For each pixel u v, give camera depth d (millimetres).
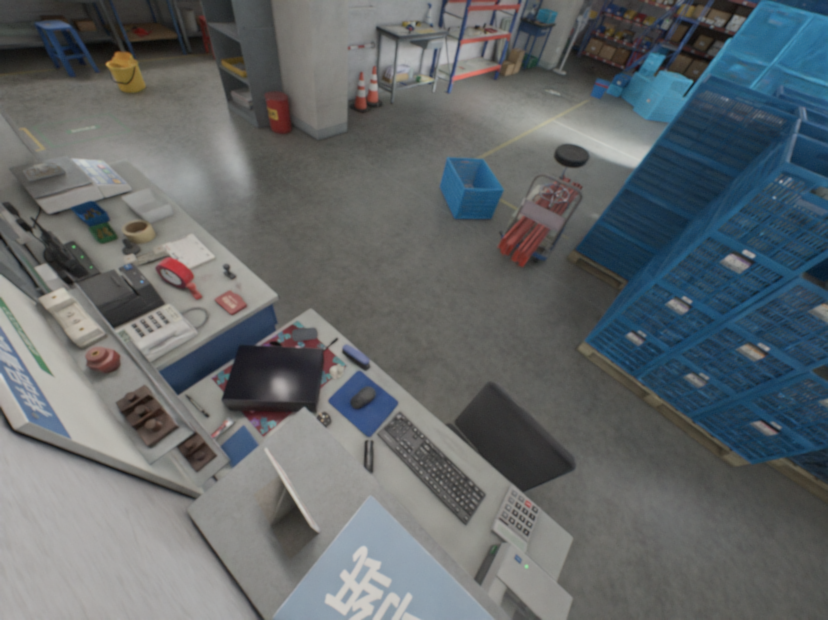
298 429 667
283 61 3614
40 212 1393
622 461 2108
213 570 484
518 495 1159
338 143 4025
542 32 7055
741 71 3246
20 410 314
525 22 6994
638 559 1779
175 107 3908
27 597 199
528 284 3009
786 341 1667
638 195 2822
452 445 1246
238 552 535
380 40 4582
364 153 3981
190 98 4104
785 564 1888
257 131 3881
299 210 3115
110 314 1084
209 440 753
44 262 1246
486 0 5711
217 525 551
